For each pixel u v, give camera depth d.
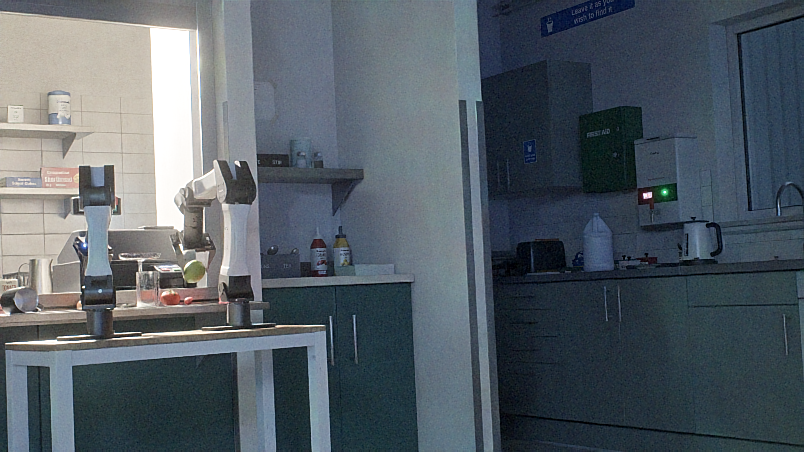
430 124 3.942
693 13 5.792
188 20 3.642
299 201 4.385
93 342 2.589
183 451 3.479
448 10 3.845
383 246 4.210
